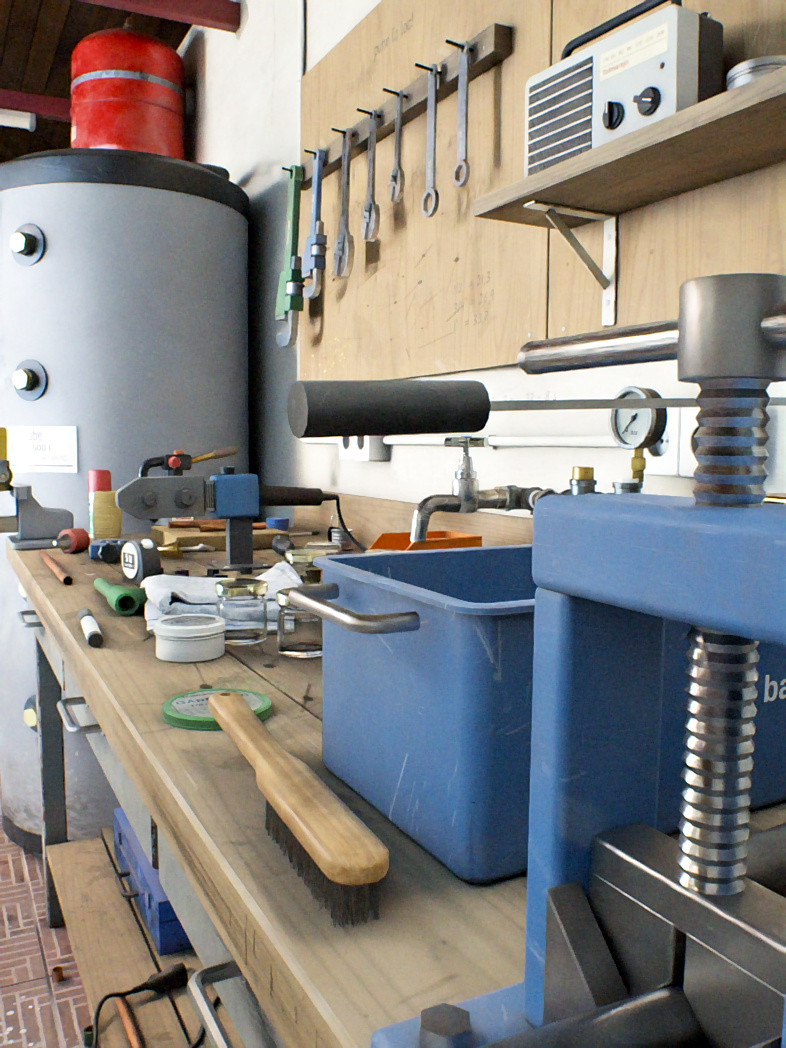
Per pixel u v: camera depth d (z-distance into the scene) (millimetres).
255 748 514
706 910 235
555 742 275
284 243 2305
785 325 213
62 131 4319
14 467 2140
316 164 1896
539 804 283
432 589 613
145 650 905
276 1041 489
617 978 262
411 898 414
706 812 239
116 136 2827
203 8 2519
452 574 619
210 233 2195
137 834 838
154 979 1402
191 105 3049
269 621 1024
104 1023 1331
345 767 544
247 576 1414
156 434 2136
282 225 2314
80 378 2076
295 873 437
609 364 275
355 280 1877
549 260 1287
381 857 383
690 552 219
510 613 408
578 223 1203
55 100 3280
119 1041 1290
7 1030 1597
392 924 391
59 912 1958
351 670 531
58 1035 1590
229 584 923
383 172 1745
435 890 421
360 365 1869
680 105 910
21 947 1874
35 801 2203
